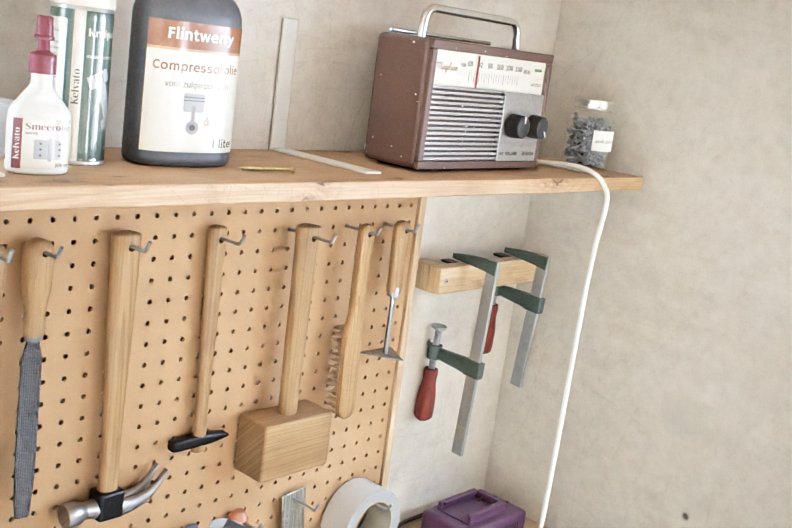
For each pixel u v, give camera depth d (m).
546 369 1.726
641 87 1.578
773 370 1.470
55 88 0.941
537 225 1.720
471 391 1.548
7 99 1.013
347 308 1.415
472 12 1.316
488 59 1.306
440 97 1.240
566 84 1.666
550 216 1.702
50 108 0.871
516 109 1.372
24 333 1.035
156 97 0.996
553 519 1.736
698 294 1.538
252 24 1.214
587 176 1.463
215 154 1.053
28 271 1.016
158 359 1.194
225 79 1.040
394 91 1.248
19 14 1.002
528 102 1.391
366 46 1.361
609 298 1.638
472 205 1.612
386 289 1.421
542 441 1.740
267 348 1.320
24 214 1.028
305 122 1.312
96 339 1.125
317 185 1.058
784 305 1.453
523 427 1.765
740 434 1.508
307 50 1.286
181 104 1.010
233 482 1.330
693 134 1.527
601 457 1.666
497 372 1.775
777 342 1.463
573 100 1.659
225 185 0.969
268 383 1.336
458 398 1.706
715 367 1.527
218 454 1.299
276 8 1.235
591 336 1.664
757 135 1.463
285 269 1.313
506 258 1.630
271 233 1.279
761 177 1.463
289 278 1.320
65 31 0.929
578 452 1.695
